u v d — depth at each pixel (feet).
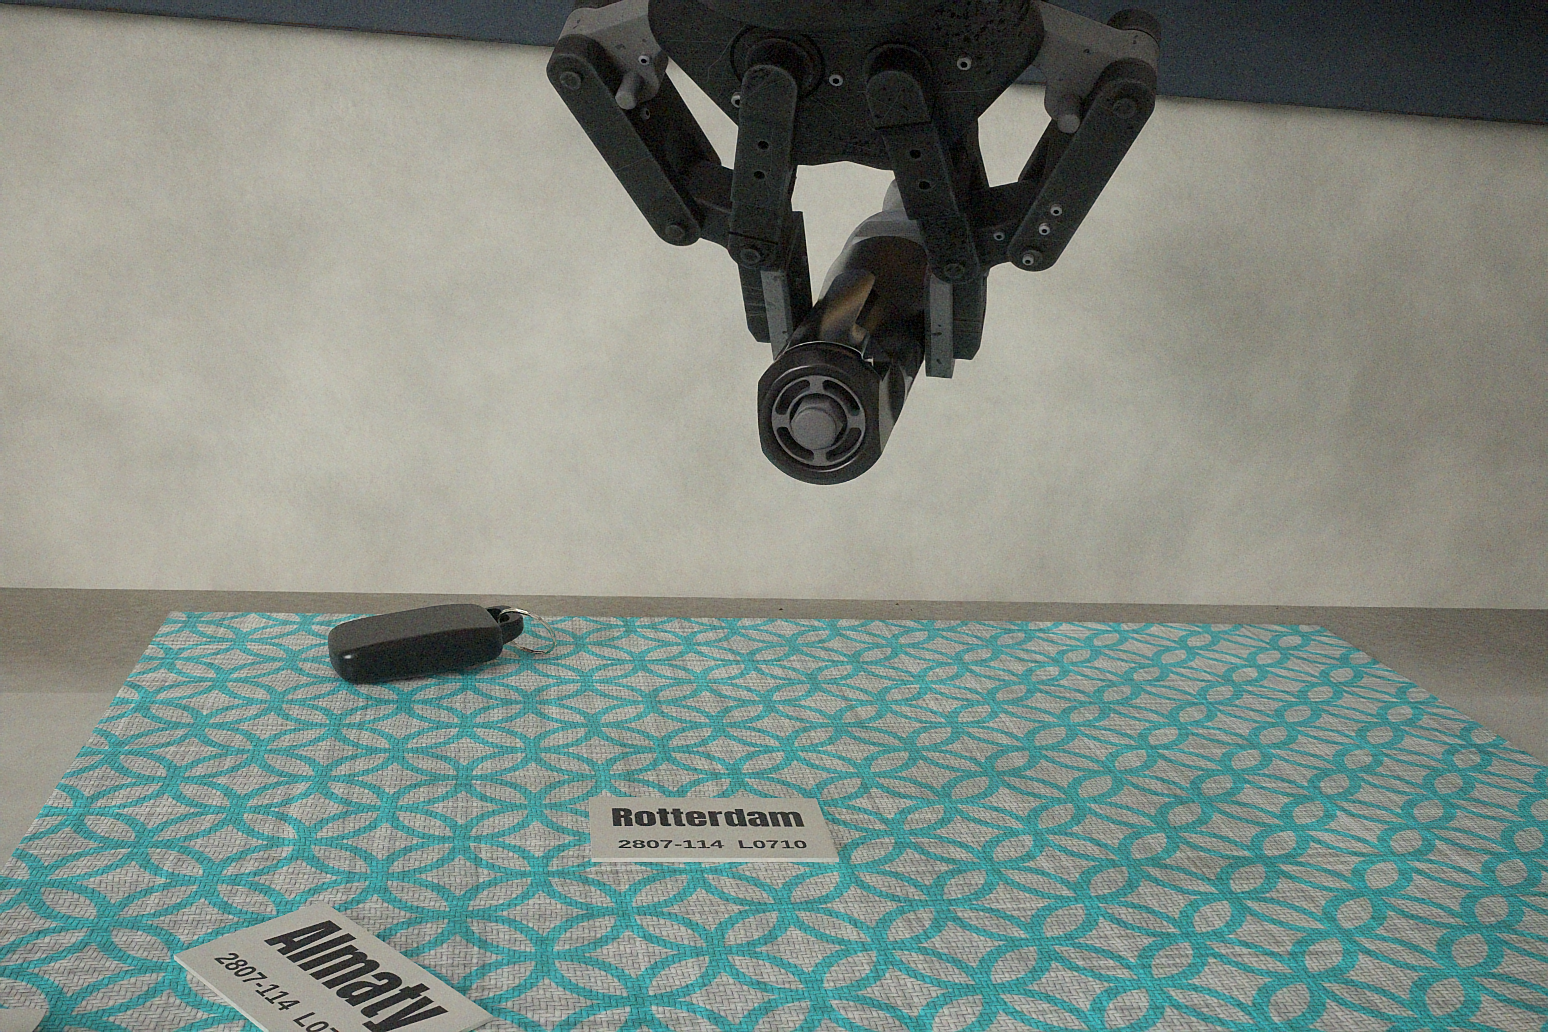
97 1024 1.106
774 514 2.241
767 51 1.053
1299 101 2.173
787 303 1.274
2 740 1.587
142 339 2.030
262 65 1.972
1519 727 1.940
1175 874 1.458
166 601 2.052
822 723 1.773
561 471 2.171
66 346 2.016
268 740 1.618
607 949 1.255
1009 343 2.238
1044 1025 1.190
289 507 2.118
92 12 1.923
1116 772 1.691
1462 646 2.257
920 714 1.823
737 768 1.631
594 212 2.090
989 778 1.651
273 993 1.151
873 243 1.398
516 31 1.969
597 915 1.308
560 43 1.114
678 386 2.170
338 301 2.061
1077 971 1.272
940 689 1.912
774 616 2.171
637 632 2.047
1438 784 1.721
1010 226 1.173
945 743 1.740
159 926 1.242
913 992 1.223
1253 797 1.650
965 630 2.154
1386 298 2.324
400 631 1.814
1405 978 1.298
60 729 1.624
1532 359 2.392
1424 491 2.417
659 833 1.456
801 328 1.169
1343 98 2.182
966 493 2.285
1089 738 1.785
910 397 2.233
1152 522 2.349
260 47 1.967
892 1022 1.179
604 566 2.216
